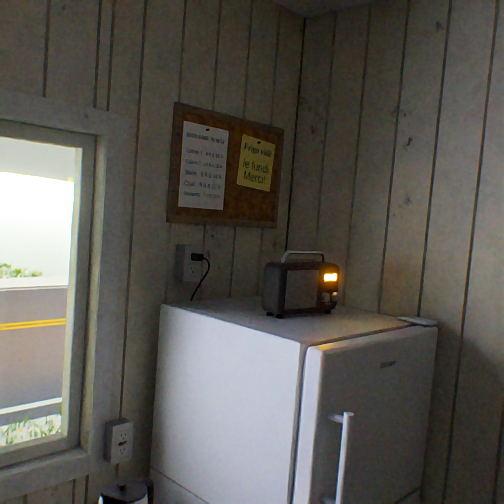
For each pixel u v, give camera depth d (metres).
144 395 1.666
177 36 1.609
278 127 1.969
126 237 1.558
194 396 1.497
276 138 1.953
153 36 1.550
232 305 1.669
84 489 1.549
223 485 1.416
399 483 1.527
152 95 1.569
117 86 1.485
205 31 1.682
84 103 1.421
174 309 1.558
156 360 1.685
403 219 1.730
